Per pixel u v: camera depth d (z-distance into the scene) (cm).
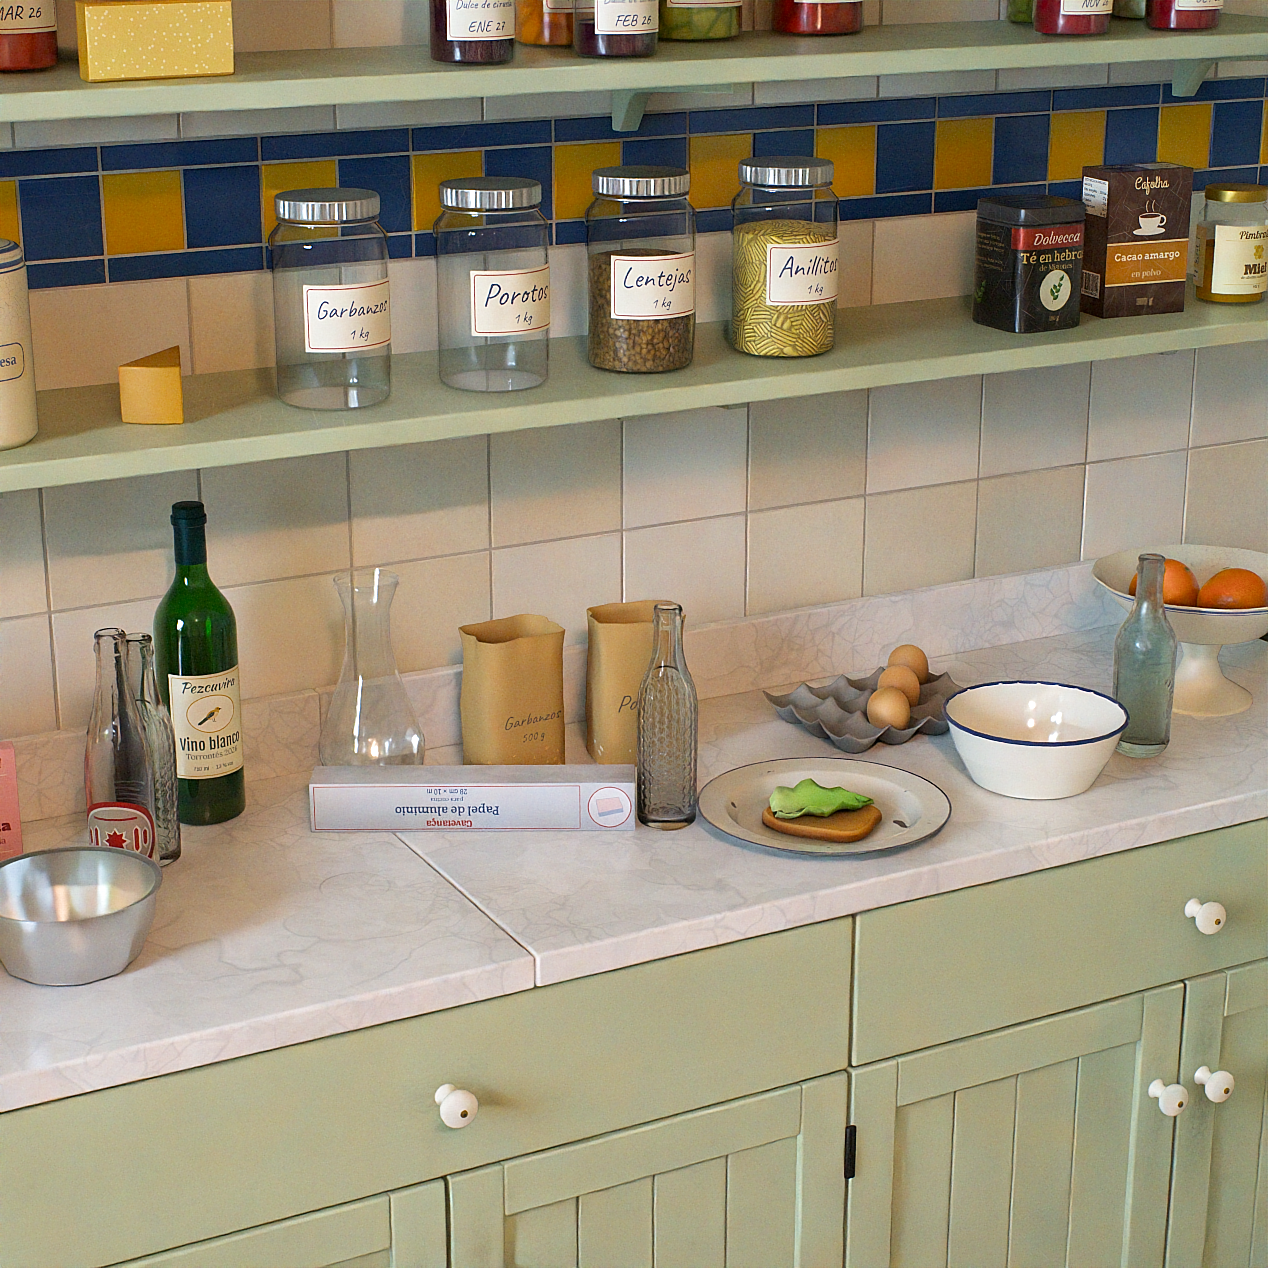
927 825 225.3
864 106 255.9
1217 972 244.6
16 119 189.8
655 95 244.2
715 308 254.2
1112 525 287.5
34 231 218.9
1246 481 295.6
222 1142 195.5
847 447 266.8
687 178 226.6
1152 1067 243.3
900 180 260.5
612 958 207.4
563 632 237.5
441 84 205.4
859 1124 227.0
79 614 230.8
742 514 263.0
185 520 222.4
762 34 242.4
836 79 253.5
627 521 256.2
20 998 196.2
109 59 196.3
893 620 272.2
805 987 219.5
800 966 218.5
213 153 224.7
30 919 205.8
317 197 212.0
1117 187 251.7
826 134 254.7
